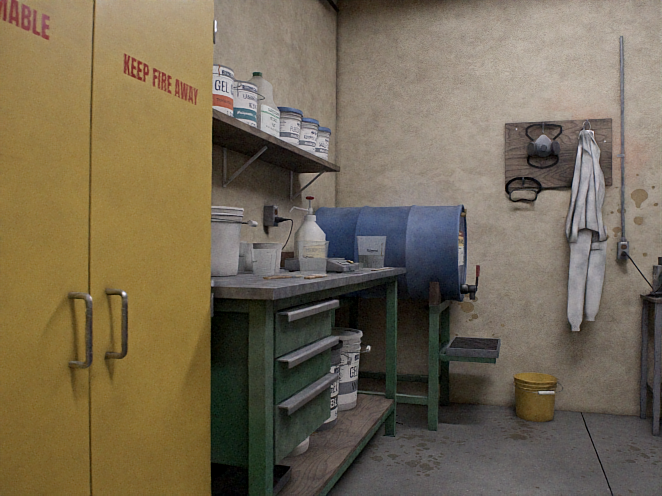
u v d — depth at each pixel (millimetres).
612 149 3363
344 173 3884
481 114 3602
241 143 2318
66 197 954
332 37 3811
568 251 3441
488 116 3588
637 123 3319
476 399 3611
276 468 1946
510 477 2434
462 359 3095
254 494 1460
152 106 1180
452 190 3659
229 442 1540
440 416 3345
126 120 1101
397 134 3770
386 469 2529
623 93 3326
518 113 3531
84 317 997
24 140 867
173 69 1250
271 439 1486
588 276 3260
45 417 910
